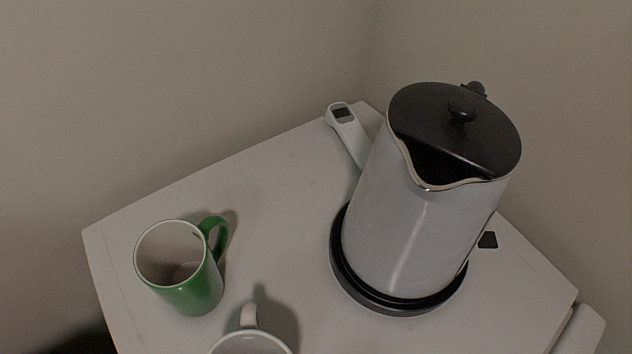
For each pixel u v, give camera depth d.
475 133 0.237
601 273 0.372
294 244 0.417
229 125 0.513
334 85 0.606
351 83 0.632
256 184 0.477
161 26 0.337
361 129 0.519
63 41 0.267
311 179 0.490
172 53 0.371
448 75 0.486
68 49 0.276
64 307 0.498
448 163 0.371
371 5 0.522
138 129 0.408
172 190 0.459
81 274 0.484
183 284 0.273
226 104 0.482
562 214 0.405
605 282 0.371
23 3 0.226
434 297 0.363
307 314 0.357
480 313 0.361
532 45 0.347
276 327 0.344
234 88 0.472
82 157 0.369
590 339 0.332
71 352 0.593
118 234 0.401
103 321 0.605
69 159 0.355
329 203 0.463
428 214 0.248
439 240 0.267
